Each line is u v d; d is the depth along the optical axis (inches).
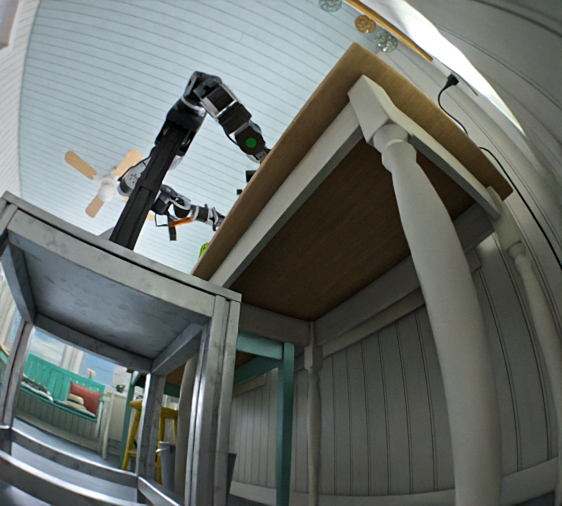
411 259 30.23
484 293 27.07
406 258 30.93
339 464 33.74
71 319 22.42
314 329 40.94
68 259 13.08
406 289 29.38
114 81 73.83
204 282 17.38
